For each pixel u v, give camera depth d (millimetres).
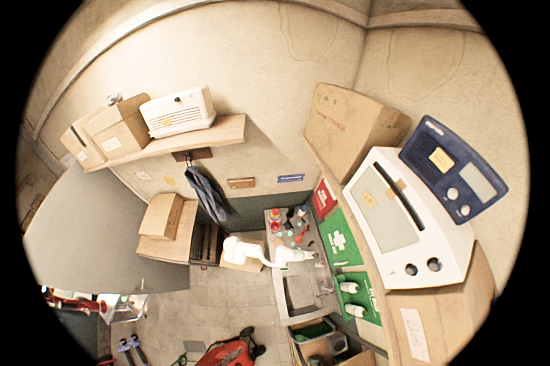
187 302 1045
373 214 250
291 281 985
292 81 463
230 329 879
